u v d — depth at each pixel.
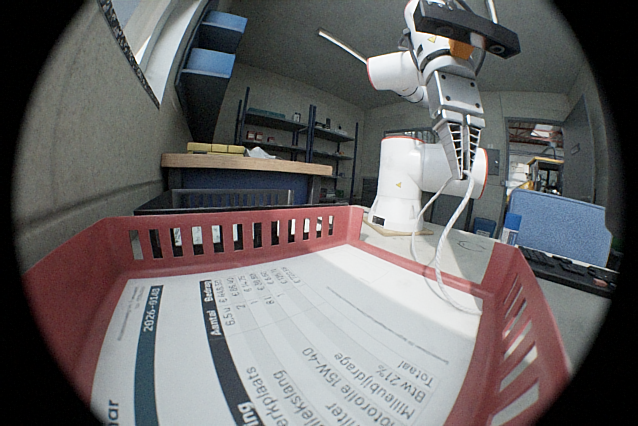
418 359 0.070
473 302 0.112
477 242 0.304
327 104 3.061
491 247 0.266
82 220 0.065
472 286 0.136
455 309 0.109
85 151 0.064
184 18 0.213
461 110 0.136
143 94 0.168
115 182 0.132
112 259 0.088
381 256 0.236
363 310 0.123
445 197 1.969
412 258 0.237
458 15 0.066
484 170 0.238
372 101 3.163
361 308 0.125
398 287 0.154
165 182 0.417
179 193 0.338
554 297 0.066
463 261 0.215
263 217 0.201
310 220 0.245
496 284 0.113
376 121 3.467
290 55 1.869
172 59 0.246
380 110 3.349
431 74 0.147
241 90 2.100
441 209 2.019
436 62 0.132
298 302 0.129
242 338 0.084
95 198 0.090
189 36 0.289
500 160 1.620
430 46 0.129
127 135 0.150
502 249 0.114
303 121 2.832
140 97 0.160
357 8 0.980
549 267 0.111
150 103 0.209
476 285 0.132
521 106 1.168
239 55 1.761
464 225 1.762
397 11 0.907
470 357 0.058
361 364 0.072
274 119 2.076
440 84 0.137
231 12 0.959
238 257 0.185
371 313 0.119
